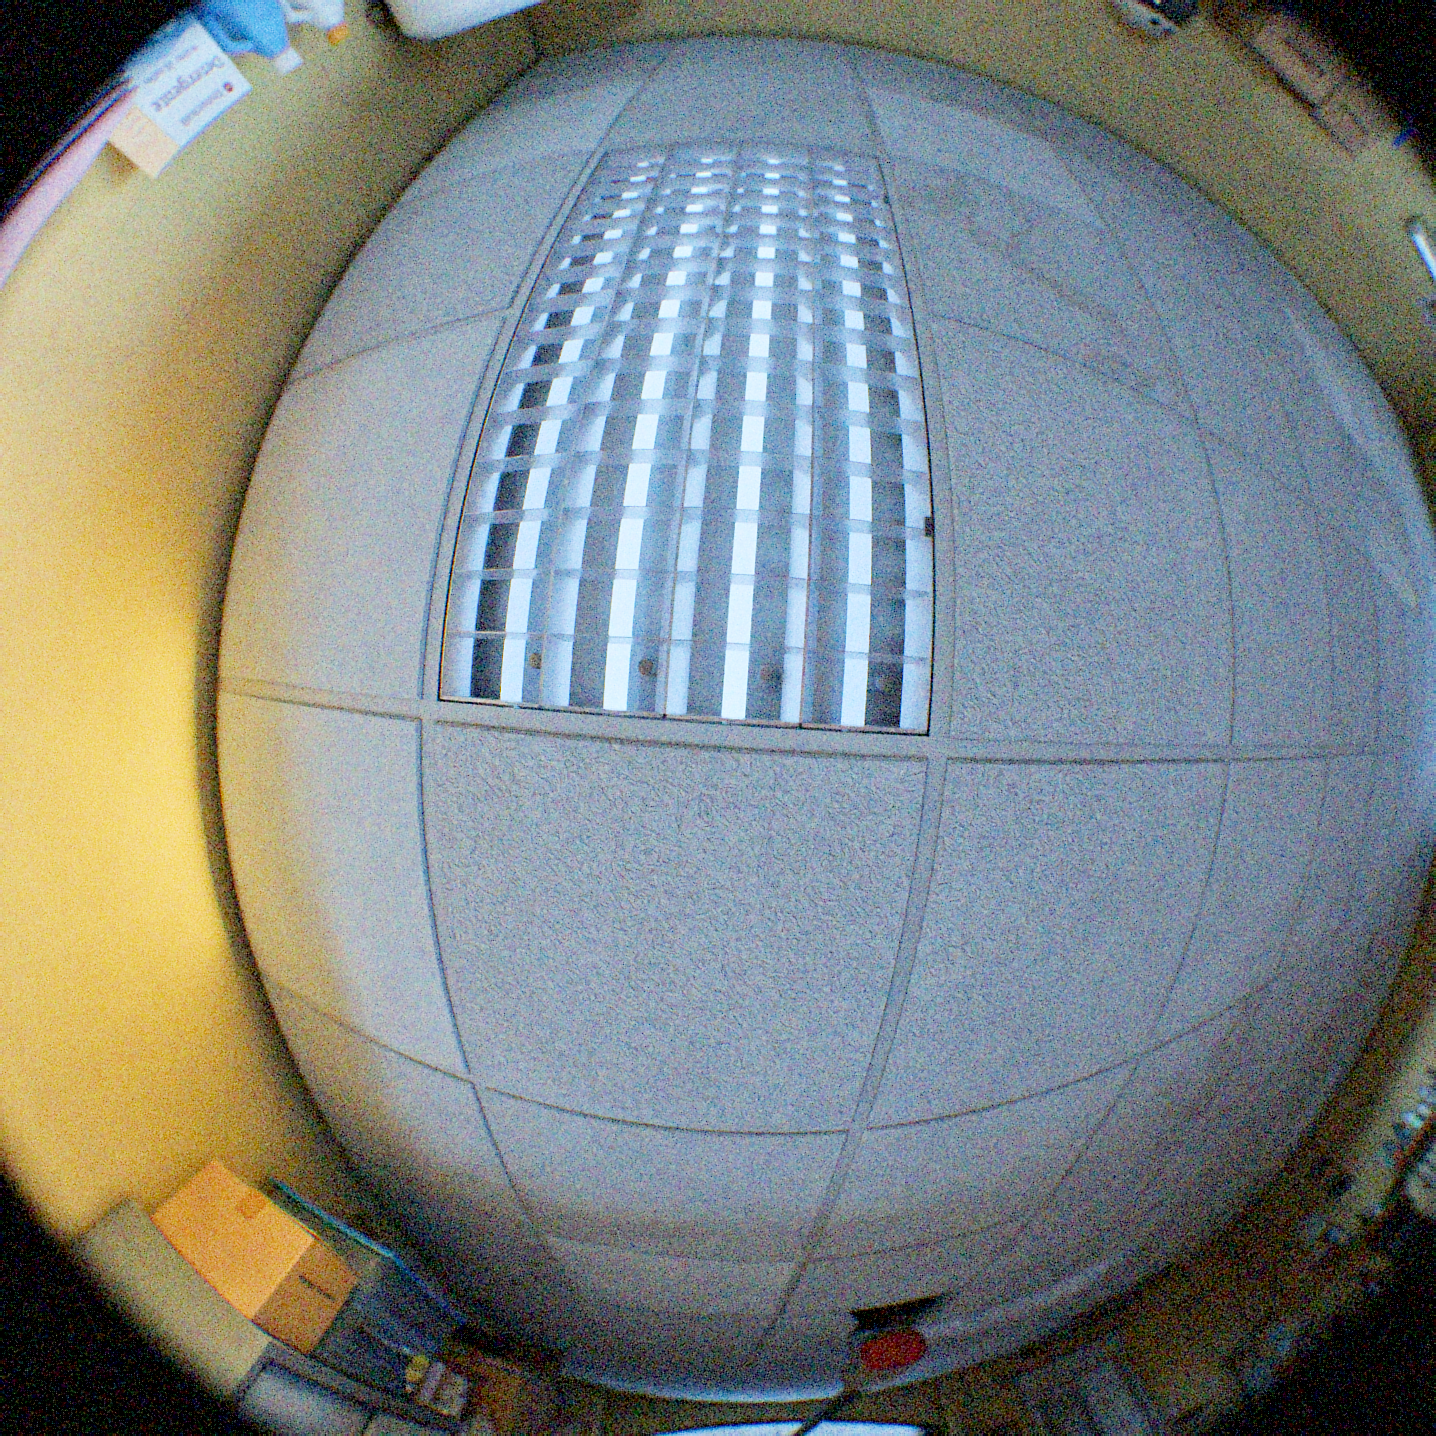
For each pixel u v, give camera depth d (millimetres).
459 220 438
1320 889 438
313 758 438
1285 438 438
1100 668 438
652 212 462
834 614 532
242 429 388
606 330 449
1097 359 438
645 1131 438
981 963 438
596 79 438
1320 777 438
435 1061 444
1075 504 438
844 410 446
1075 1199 438
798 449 473
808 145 444
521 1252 438
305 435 438
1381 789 438
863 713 493
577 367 457
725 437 532
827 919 438
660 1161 438
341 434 438
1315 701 438
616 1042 438
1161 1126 438
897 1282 438
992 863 438
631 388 532
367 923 438
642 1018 438
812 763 438
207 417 306
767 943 438
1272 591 438
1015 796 438
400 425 438
